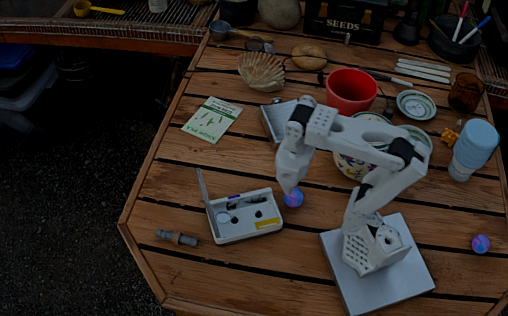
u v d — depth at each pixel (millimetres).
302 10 1189
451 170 825
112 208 1688
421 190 797
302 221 752
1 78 1689
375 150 518
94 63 1531
